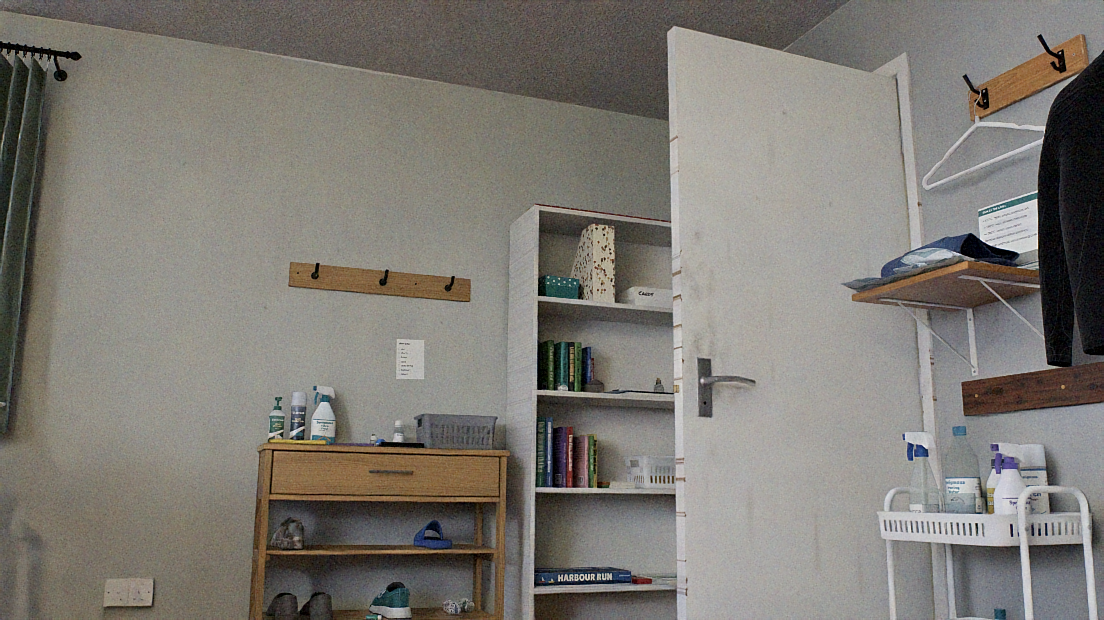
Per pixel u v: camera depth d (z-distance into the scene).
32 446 2.847
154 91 3.197
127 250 3.065
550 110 3.769
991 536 1.848
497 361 3.476
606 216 3.429
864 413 2.443
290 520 2.895
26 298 2.922
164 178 3.155
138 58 3.198
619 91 3.683
